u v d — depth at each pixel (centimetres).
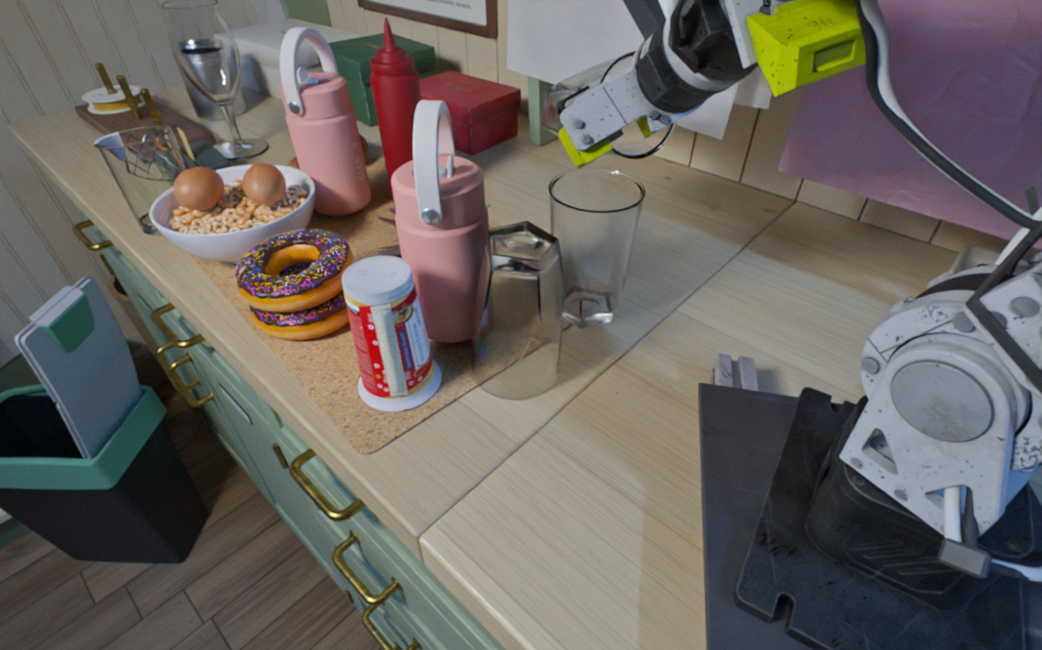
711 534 31.9
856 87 44.8
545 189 74.0
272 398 46.5
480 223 42.4
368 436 41.5
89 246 88.8
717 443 36.9
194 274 58.5
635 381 46.4
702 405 39.5
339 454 40.6
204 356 81.1
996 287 20.5
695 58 28.6
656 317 53.0
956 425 22.2
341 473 42.0
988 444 21.6
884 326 24.5
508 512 36.9
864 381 26.3
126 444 103.7
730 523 32.4
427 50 91.3
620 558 34.5
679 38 26.3
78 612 118.5
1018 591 28.5
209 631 115.5
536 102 80.6
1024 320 19.3
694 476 39.1
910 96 42.7
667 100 33.9
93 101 89.3
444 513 37.2
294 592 121.8
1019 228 42.1
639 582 33.3
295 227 57.3
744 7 24.0
